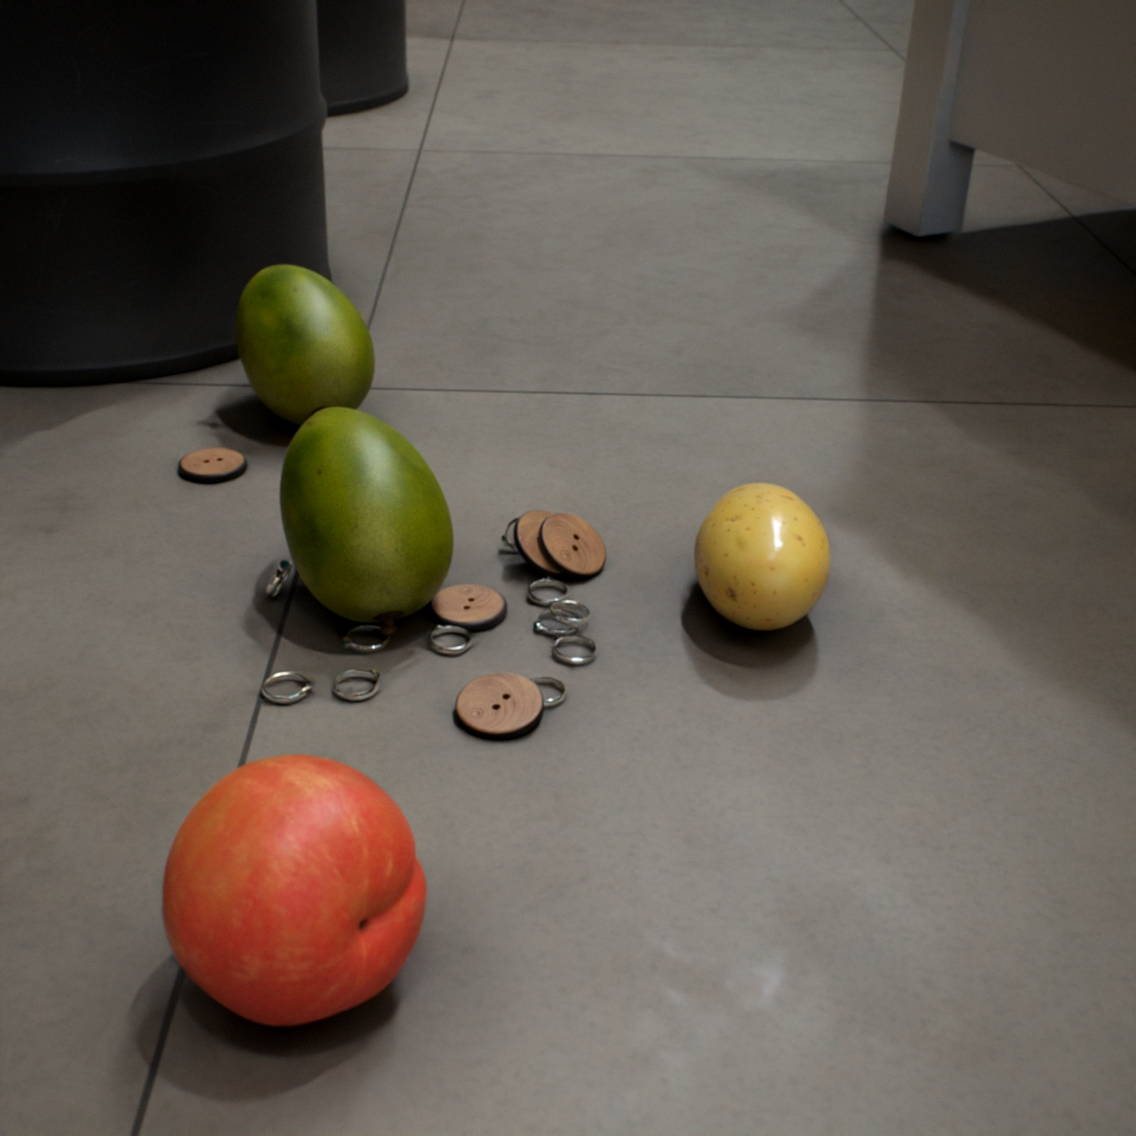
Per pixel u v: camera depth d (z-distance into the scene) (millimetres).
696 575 736
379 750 604
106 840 551
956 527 789
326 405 846
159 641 670
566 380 951
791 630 694
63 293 891
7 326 898
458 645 674
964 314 1081
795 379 963
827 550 672
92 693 633
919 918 527
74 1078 454
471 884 536
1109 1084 464
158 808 568
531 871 543
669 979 498
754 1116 449
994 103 1140
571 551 729
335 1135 439
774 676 659
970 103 1164
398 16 1608
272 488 806
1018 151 1128
